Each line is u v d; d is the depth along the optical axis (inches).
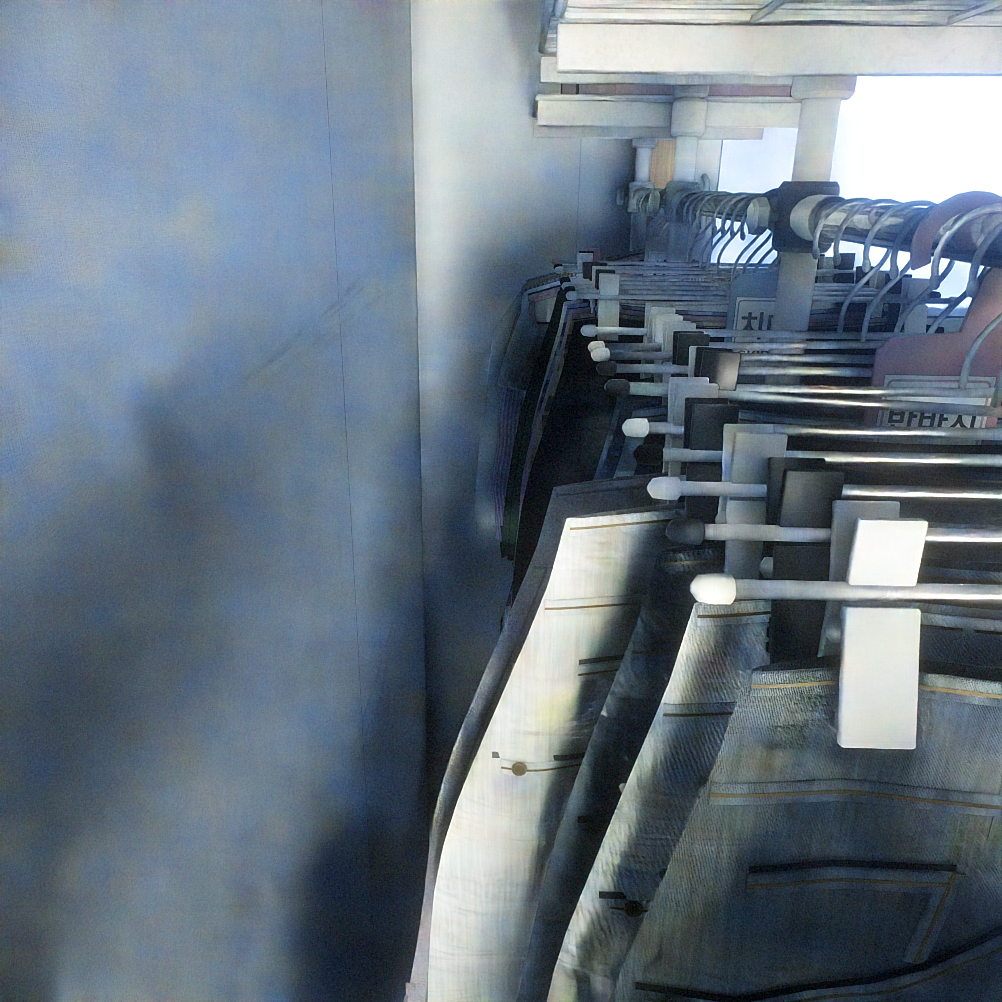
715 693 10.34
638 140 57.33
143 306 16.88
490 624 74.19
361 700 42.90
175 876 19.12
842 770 8.93
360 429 41.14
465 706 77.34
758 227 25.15
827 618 8.67
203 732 20.67
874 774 8.94
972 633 9.87
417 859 72.12
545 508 32.79
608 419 31.18
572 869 13.18
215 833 21.68
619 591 13.11
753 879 9.41
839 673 8.33
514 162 60.47
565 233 62.16
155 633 17.75
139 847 17.20
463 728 15.81
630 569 12.97
